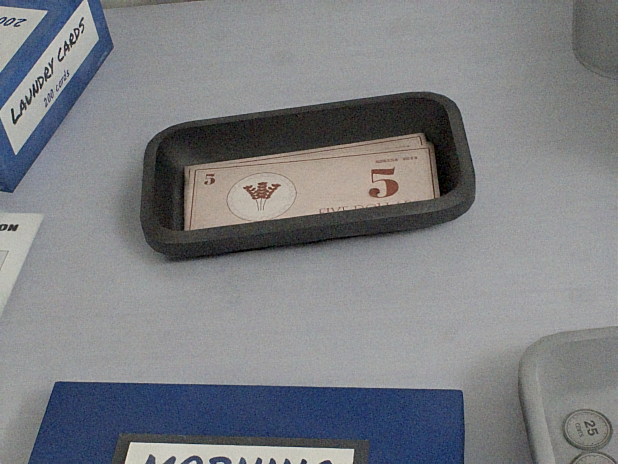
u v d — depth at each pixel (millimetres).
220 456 555
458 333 635
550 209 692
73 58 812
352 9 863
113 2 909
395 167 723
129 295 686
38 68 772
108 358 654
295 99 796
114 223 731
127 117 806
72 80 815
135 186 754
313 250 693
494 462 575
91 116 811
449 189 705
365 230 672
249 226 671
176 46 858
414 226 672
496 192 708
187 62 842
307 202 711
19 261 716
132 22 887
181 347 653
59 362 656
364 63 815
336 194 713
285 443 556
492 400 601
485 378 611
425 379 616
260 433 562
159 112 805
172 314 671
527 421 544
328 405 569
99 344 662
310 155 743
